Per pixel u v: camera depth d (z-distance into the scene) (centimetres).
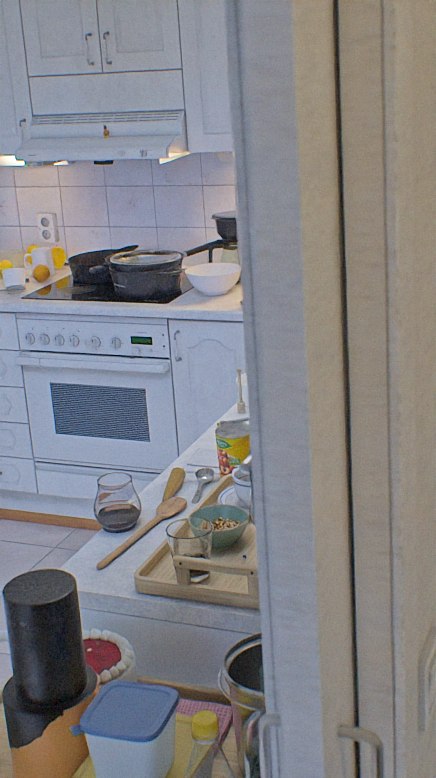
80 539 409.3
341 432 97.4
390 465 97.6
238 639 176.6
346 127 89.6
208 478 223.5
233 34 90.6
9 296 396.5
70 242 442.7
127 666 169.2
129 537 203.7
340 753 103.8
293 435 89.3
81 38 377.9
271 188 83.4
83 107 385.4
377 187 90.2
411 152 93.4
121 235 433.0
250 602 175.3
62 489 407.7
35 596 148.1
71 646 150.3
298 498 91.0
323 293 89.7
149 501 218.5
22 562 394.7
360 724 107.5
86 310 375.8
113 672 166.3
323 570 94.5
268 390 88.9
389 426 96.5
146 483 392.8
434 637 120.4
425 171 105.0
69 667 150.7
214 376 368.8
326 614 96.3
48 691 150.2
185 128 373.5
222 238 390.4
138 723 141.4
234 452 221.6
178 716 158.7
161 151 361.9
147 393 380.5
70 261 417.0
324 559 94.6
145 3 365.1
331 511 95.8
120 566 193.0
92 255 426.5
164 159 368.0
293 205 83.1
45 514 422.8
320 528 92.9
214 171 410.0
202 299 373.4
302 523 91.6
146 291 376.5
